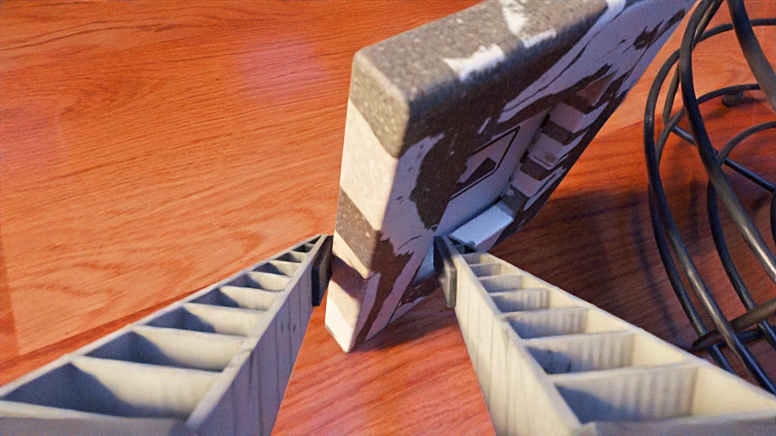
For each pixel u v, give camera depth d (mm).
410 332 167
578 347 62
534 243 195
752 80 279
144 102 206
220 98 213
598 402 52
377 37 252
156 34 229
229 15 245
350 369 157
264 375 64
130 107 203
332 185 196
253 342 60
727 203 131
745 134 230
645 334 63
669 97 225
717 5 192
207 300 80
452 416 153
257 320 70
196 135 200
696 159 236
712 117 255
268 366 66
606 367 63
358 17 259
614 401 52
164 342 63
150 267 166
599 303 184
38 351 147
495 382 68
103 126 196
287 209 187
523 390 54
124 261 166
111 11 234
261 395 62
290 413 147
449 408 155
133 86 210
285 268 101
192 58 224
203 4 246
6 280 157
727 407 51
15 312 152
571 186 214
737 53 293
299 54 236
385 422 150
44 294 156
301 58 235
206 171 191
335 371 156
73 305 155
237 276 90
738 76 280
